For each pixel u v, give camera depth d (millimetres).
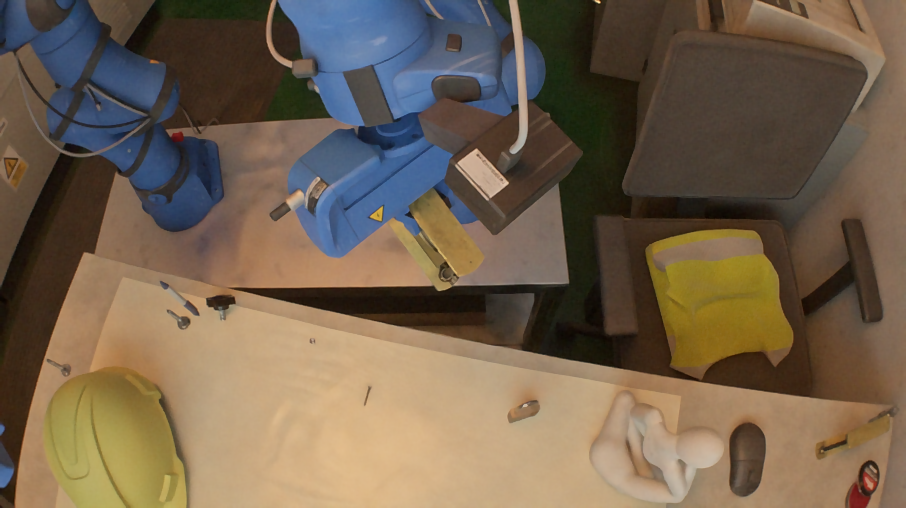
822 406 793
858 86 849
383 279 1073
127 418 697
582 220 1794
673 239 1200
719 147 1032
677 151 1044
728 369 1117
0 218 1596
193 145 1127
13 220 1670
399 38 353
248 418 824
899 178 923
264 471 790
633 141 1919
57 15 541
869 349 970
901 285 878
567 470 781
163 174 998
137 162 936
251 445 807
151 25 2255
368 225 459
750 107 941
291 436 812
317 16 328
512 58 796
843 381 1055
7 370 1607
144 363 862
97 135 850
